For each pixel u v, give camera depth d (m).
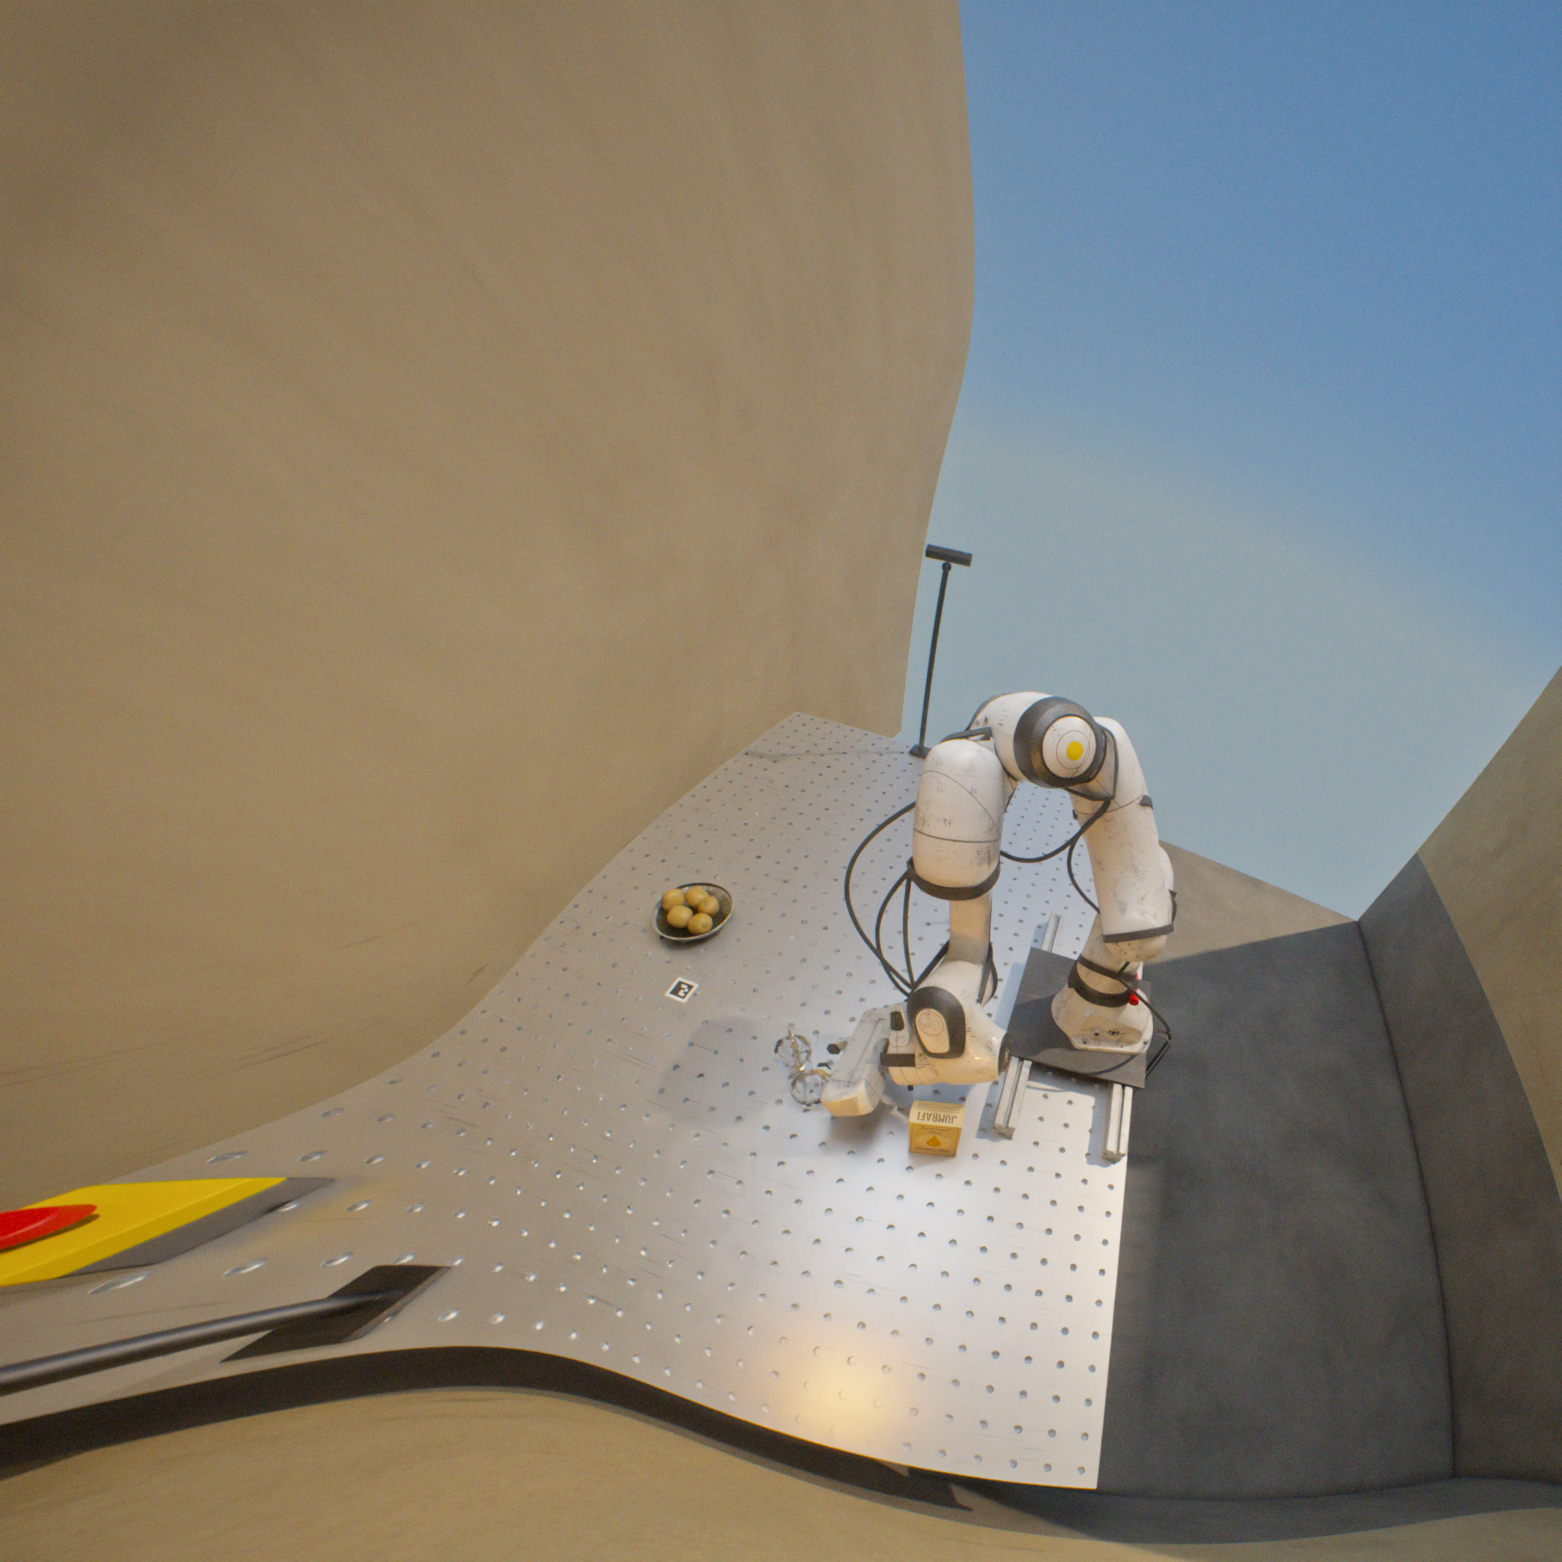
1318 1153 2.020
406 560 0.597
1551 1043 1.704
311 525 0.555
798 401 1.023
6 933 0.526
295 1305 0.400
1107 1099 1.034
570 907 0.853
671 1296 0.566
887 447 1.500
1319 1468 1.234
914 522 2.019
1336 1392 1.413
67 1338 0.415
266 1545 0.314
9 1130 0.566
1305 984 2.707
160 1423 0.453
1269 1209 1.786
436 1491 0.336
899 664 2.596
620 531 0.793
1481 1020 2.088
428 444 0.597
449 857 0.718
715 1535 0.321
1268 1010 2.473
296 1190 0.467
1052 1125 0.965
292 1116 0.508
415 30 0.601
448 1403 0.443
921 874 0.619
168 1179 0.468
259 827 0.572
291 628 0.556
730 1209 0.679
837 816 1.303
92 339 0.500
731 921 0.993
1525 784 2.171
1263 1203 1.795
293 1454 0.388
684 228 0.764
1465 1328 1.579
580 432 0.696
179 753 0.537
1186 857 3.116
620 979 0.819
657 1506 0.338
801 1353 0.597
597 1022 0.753
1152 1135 1.830
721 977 0.909
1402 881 2.987
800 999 0.945
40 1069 0.559
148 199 0.513
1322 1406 1.372
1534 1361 1.252
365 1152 0.502
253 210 0.538
